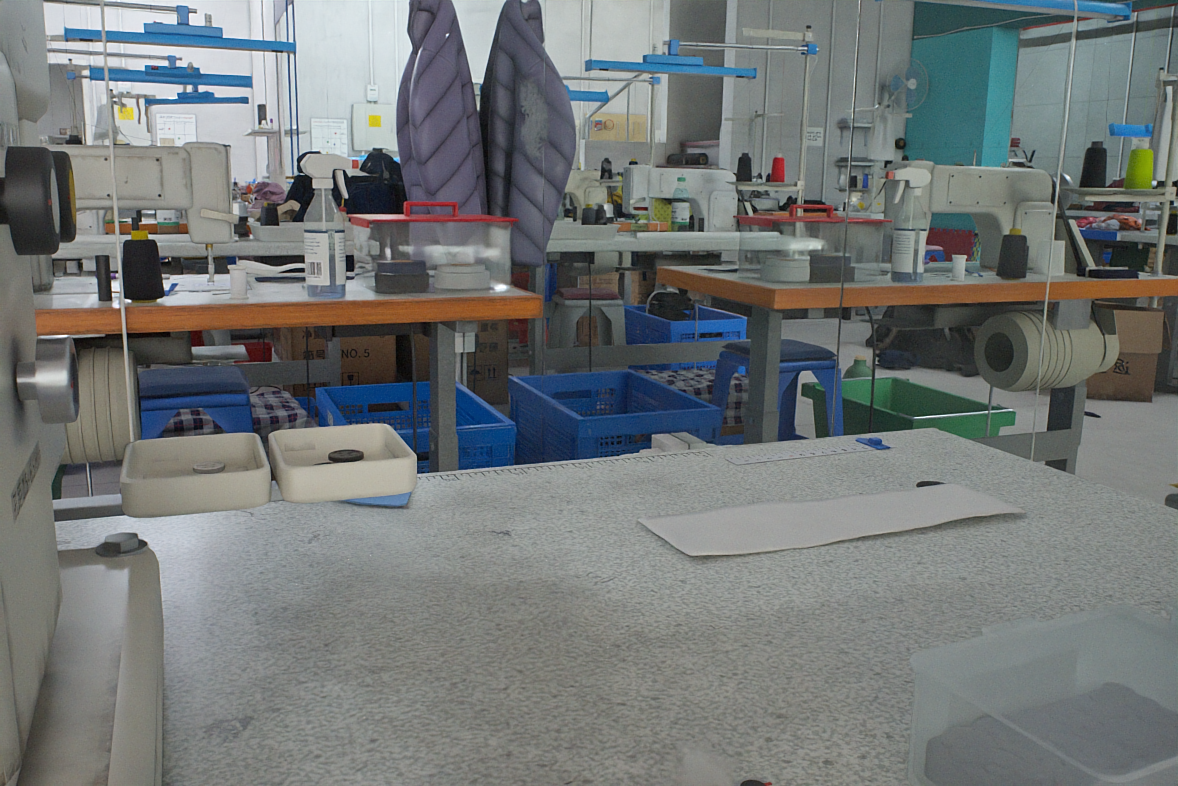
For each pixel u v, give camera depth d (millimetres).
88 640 350
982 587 541
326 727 393
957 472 757
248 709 405
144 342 1841
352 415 3036
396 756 374
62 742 287
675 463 770
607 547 592
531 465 758
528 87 2608
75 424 1627
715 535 606
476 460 2584
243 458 516
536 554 579
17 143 310
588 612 502
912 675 442
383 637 471
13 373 278
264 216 3361
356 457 517
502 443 2594
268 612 496
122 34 2940
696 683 433
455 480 718
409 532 611
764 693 425
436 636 473
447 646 463
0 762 238
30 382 280
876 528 620
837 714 409
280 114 8479
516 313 1850
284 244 3211
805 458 790
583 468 751
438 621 489
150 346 1846
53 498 2304
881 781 363
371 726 394
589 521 636
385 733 390
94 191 1789
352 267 4115
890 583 544
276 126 8854
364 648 460
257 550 577
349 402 3026
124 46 10470
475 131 2963
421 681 430
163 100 5507
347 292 1862
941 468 767
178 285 1915
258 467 490
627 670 443
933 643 474
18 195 242
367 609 501
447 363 2029
